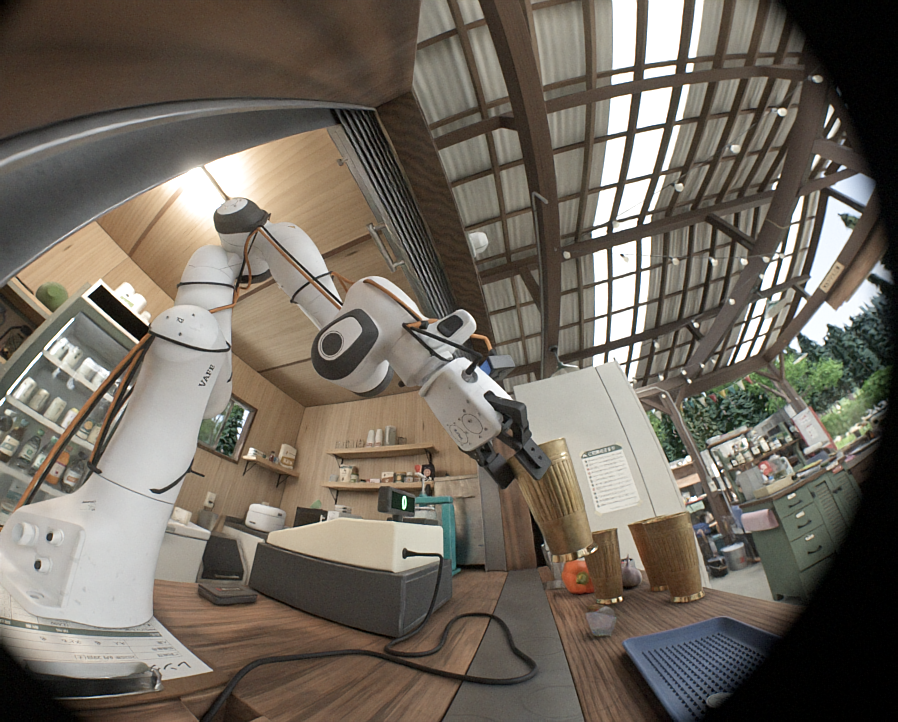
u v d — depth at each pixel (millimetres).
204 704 66
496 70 1315
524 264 2707
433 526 513
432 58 1268
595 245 2384
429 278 929
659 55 935
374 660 174
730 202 1680
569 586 337
